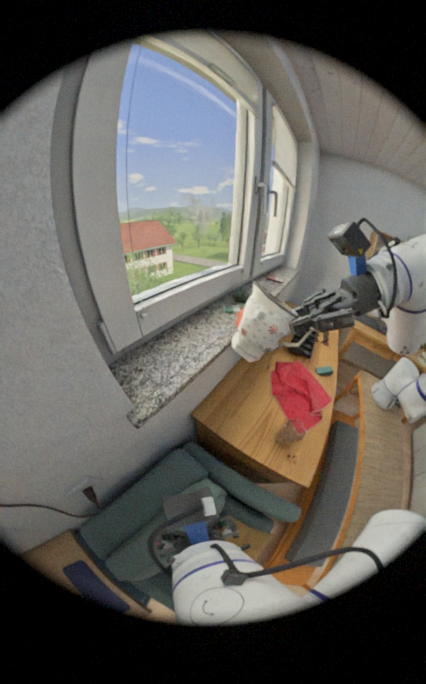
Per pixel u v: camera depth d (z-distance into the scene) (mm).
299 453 368
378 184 556
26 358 93
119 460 278
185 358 365
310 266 1496
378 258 152
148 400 273
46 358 112
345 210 946
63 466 145
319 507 390
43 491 100
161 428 385
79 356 146
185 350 386
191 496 132
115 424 232
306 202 816
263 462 361
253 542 232
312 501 472
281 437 422
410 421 281
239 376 637
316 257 1403
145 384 301
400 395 395
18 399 86
